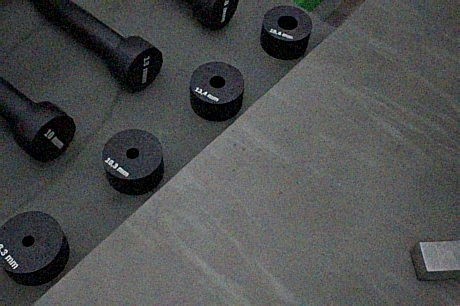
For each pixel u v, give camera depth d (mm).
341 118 378
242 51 502
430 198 347
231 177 348
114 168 399
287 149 362
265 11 532
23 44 492
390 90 394
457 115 385
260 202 339
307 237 328
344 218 336
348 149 364
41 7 495
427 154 365
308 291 310
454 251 311
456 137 374
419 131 376
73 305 299
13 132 406
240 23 521
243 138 365
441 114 385
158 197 337
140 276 309
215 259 317
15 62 480
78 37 479
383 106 386
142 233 324
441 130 377
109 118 453
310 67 402
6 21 506
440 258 308
